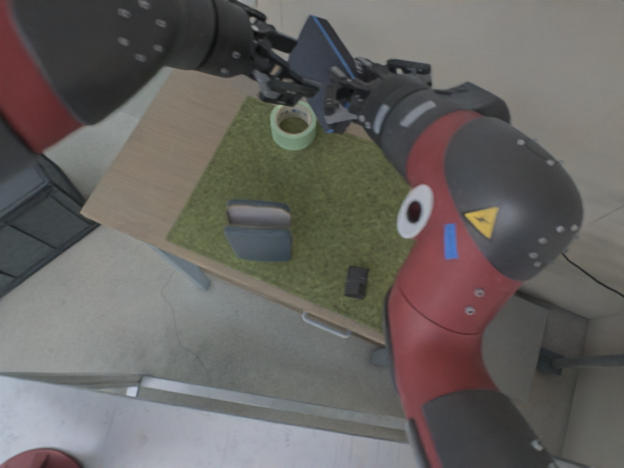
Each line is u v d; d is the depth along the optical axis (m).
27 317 1.705
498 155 0.281
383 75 0.461
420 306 0.329
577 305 1.674
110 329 1.698
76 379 1.081
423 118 0.348
